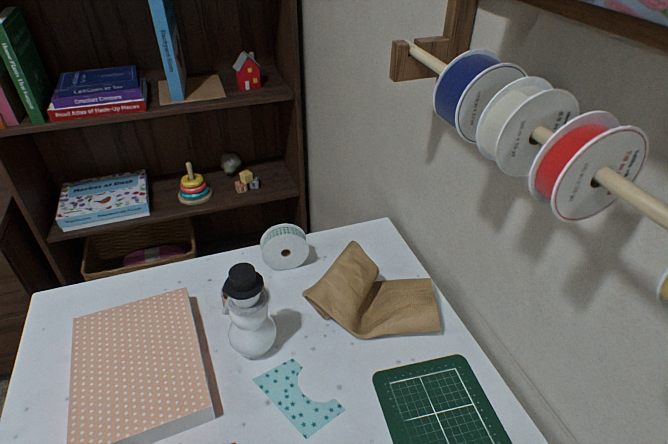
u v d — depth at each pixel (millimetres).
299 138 1352
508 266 535
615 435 427
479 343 636
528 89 339
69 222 1298
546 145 295
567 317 457
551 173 295
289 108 1379
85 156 1440
